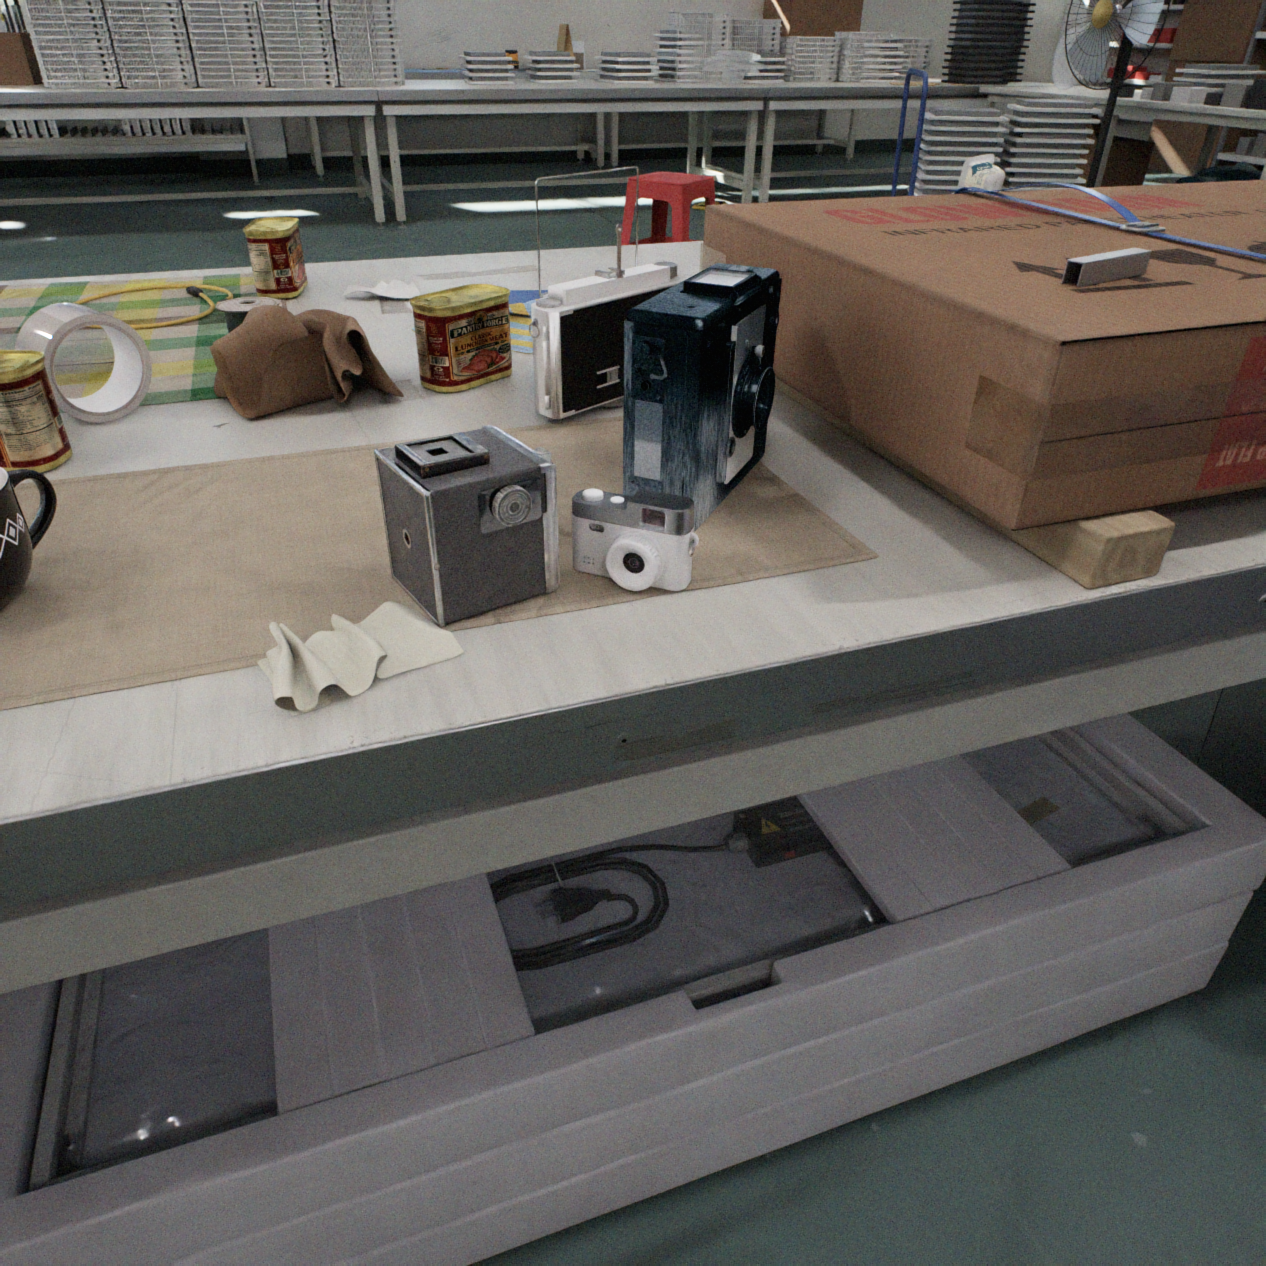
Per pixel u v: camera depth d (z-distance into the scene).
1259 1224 0.961
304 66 5.158
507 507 0.536
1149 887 1.006
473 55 5.639
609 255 1.486
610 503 0.591
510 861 0.566
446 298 0.913
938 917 0.950
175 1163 0.737
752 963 0.925
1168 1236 0.951
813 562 0.635
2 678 0.513
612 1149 0.901
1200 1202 0.979
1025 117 4.382
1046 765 1.223
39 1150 0.764
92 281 1.292
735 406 0.666
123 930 0.495
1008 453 0.577
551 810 0.555
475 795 0.509
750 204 0.918
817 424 0.860
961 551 0.653
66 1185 0.722
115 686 0.508
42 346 0.783
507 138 8.176
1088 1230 0.955
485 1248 0.913
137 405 0.860
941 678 0.589
